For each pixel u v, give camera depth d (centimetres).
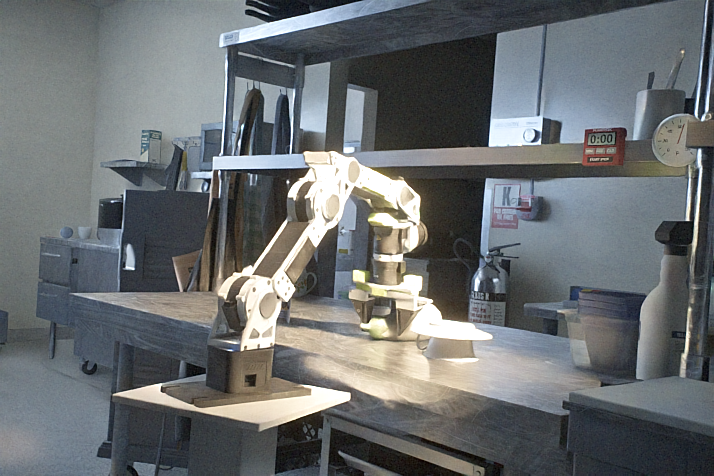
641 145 143.7
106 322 205.2
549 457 108.7
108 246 510.8
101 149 682.8
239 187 254.6
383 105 621.0
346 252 662.2
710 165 119.2
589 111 343.7
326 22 208.2
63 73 672.9
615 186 333.6
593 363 145.3
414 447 134.7
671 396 103.2
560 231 351.6
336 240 480.6
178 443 251.4
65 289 557.3
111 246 508.4
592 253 340.0
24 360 583.8
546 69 360.1
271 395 123.5
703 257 119.9
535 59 364.6
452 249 682.2
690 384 113.6
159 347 185.5
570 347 173.5
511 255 369.9
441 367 135.4
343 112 478.4
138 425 309.3
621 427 98.4
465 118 690.0
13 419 422.7
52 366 567.1
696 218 120.8
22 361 579.7
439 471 138.1
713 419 91.3
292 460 210.3
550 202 355.8
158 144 593.8
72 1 675.1
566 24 353.8
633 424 95.4
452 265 595.3
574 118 348.8
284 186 266.8
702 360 119.6
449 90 673.3
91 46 687.8
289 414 115.6
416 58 643.1
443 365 137.6
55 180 673.1
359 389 133.1
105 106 679.5
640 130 147.9
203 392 121.5
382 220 154.5
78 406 456.6
